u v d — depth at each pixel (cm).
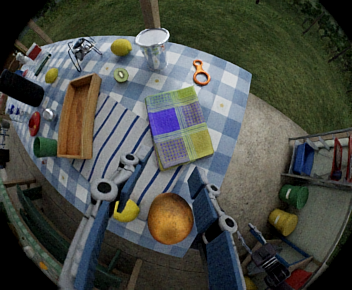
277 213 95.9
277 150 113.9
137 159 9.3
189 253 96.4
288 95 127.7
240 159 110.7
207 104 36.3
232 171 109.0
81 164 32.1
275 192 108.3
